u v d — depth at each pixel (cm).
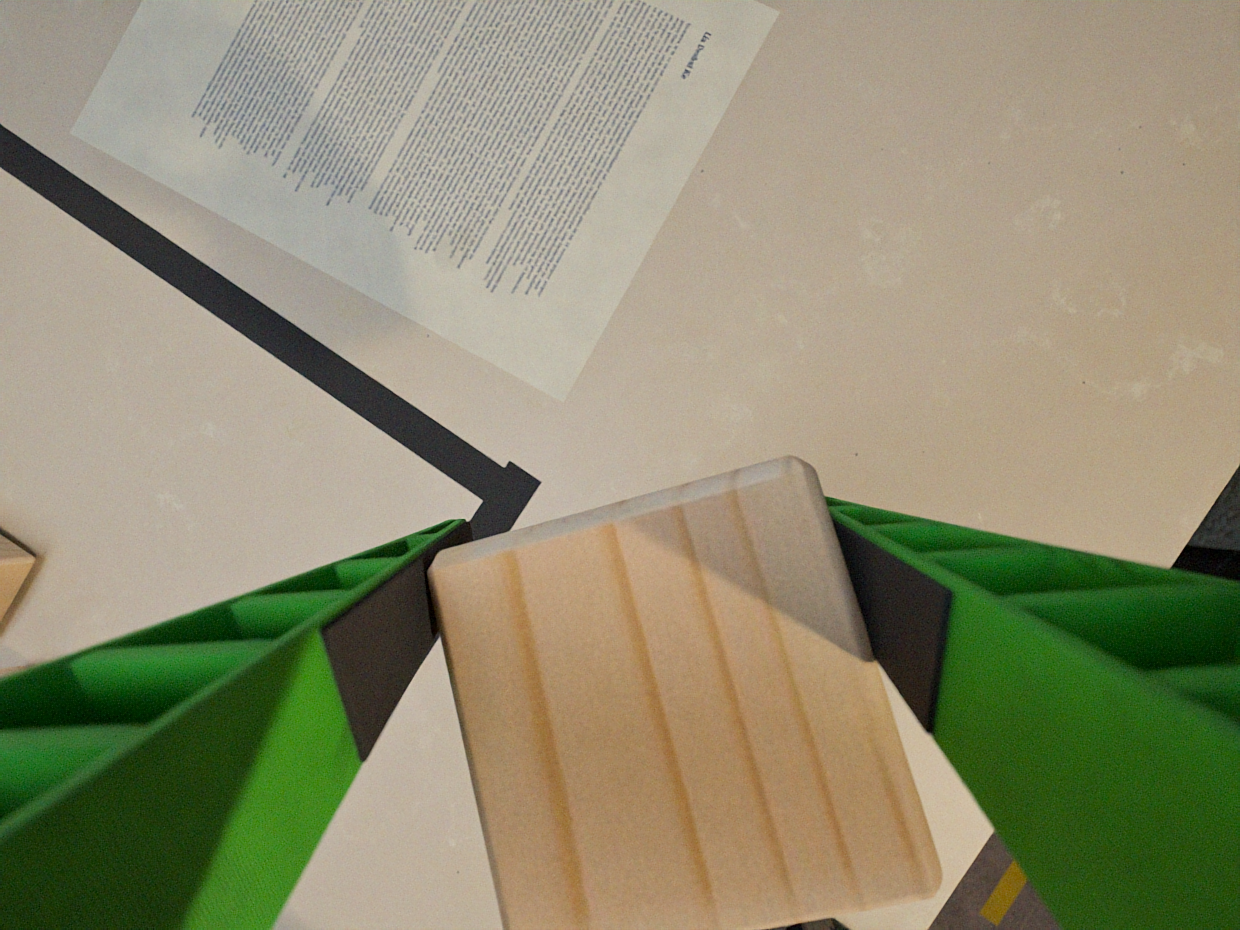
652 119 30.5
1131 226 28.3
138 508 32.0
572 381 30.2
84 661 5.1
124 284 32.6
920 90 29.4
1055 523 28.0
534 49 31.2
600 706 7.3
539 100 31.0
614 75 30.7
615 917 7.0
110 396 32.4
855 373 29.1
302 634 5.3
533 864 7.2
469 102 31.3
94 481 32.3
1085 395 28.2
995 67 29.2
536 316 30.5
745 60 30.2
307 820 5.2
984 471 28.4
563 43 31.0
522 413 30.4
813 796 6.8
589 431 30.1
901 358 29.0
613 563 7.5
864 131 29.6
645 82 30.6
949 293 28.9
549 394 30.3
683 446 29.7
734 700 7.1
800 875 6.8
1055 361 28.3
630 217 30.4
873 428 28.9
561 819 7.2
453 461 30.6
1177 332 27.9
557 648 7.5
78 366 32.6
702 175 30.2
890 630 6.5
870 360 29.1
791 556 7.1
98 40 33.4
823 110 29.8
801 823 6.8
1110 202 28.4
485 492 30.4
